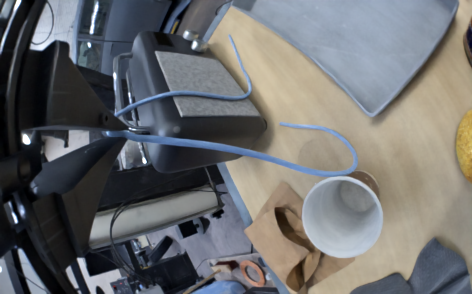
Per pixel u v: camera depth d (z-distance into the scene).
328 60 0.169
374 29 0.116
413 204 0.122
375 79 0.135
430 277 0.074
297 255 0.244
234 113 0.200
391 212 0.143
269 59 0.233
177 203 0.701
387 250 0.144
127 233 0.546
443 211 0.090
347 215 0.170
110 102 0.733
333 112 0.184
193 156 0.194
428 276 0.077
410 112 0.116
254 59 0.253
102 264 2.324
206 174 0.861
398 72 0.113
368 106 0.148
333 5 0.139
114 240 0.498
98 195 0.063
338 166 0.190
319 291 0.219
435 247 0.084
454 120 0.074
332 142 0.191
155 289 0.467
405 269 0.120
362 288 0.157
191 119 0.165
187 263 2.493
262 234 0.283
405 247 0.126
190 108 0.168
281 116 0.238
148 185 0.679
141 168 0.730
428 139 0.104
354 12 0.125
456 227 0.072
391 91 0.125
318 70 0.185
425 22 0.063
